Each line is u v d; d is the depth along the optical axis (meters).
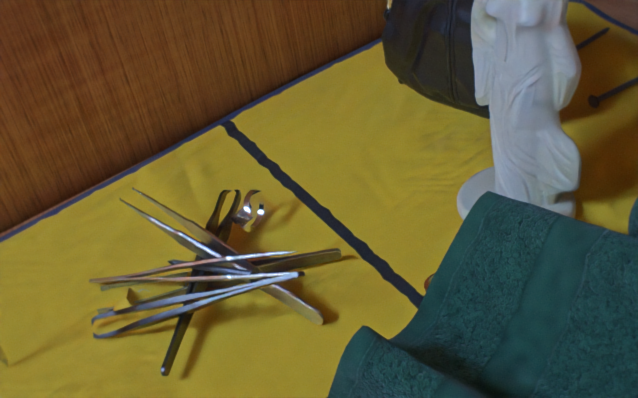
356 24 0.603
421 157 0.521
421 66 0.535
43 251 0.510
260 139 0.553
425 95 0.552
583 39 0.576
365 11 0.602
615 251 0.390
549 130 0.438
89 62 0.511
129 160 0.557
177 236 0.464
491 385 0.401
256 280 0.446
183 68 0.546
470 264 0.429
